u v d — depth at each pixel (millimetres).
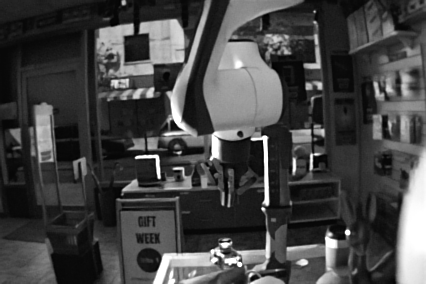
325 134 4089
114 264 2923
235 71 500
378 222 3148
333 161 4043
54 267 2402
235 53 539
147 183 3710
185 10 3478
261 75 498
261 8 370
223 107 477
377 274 350
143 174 4009
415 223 77
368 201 356
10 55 4334
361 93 3850
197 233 3698
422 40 2294
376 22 2764
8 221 4153
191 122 479
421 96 2428
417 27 2332
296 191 4070
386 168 3096
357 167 4037
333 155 4036
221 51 418
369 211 355
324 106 4050
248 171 672
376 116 3156
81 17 3894
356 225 350
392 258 347
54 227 2365
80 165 2500
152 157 3985
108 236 3693
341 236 666
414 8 2121
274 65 4051
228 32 397
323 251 865
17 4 3391
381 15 2629
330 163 4107
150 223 2304
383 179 3312
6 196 4356
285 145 653
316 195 3633
